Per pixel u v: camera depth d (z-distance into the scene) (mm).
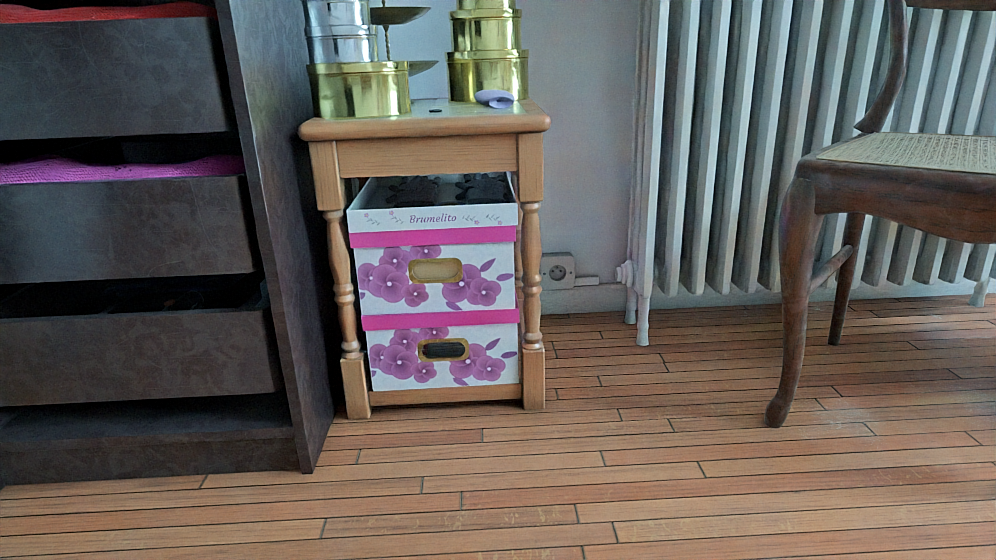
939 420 1063
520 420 1104
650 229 1253
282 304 876
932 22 1132
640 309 1332
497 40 1108
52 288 1072
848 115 1203
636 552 814
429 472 979
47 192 815
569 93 1347
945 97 1183
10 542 868
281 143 902
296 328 933
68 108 778
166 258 855
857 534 831
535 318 1070
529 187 980
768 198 1308
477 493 930
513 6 1116
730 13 1193
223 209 833
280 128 901
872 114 1100
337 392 1170
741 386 1185
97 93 773
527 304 1062
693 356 1302
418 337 1078
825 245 1302
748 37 1129
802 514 868
